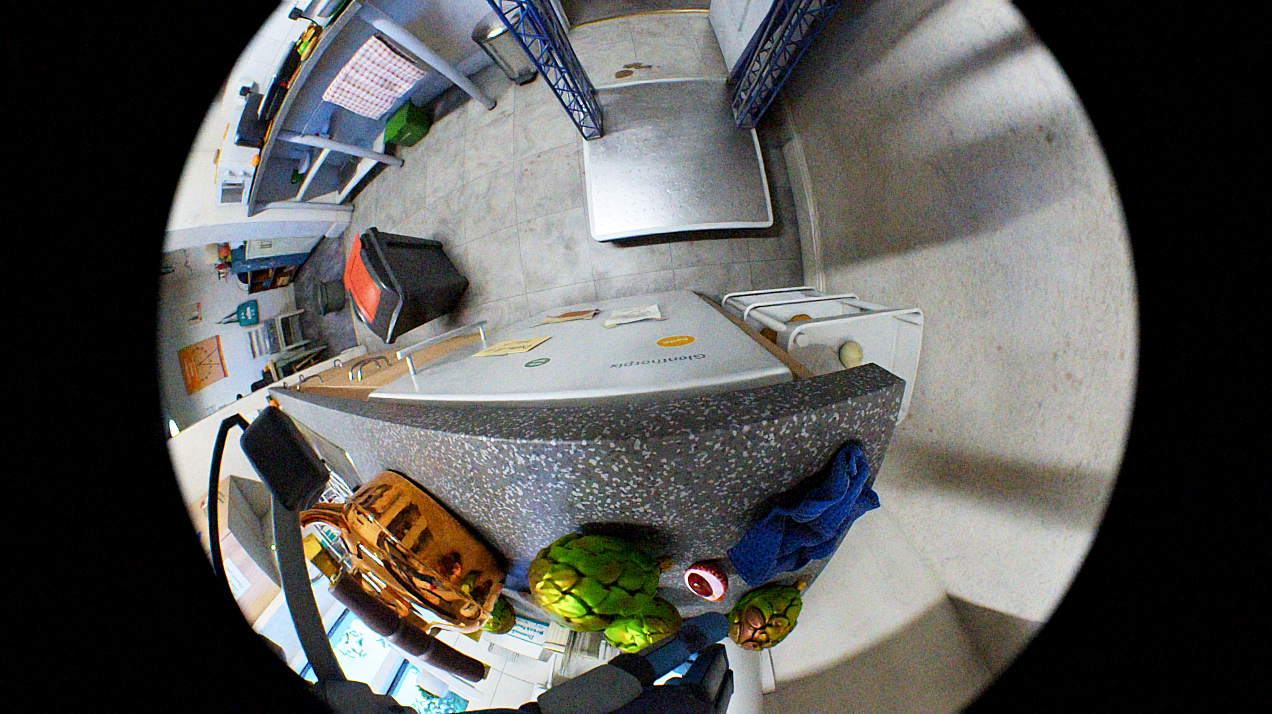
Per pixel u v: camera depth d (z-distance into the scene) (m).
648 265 0.980
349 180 0.721
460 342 0.760
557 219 0.952
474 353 0.392
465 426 0.137
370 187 0.900
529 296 1.033
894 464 0.439
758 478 0.121
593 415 0.144
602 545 0.112
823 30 0.271
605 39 0.700
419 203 0.938
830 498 0.091
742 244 0.939
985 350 0.192
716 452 0.117
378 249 0.566
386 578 0.064
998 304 0.155
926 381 0.360
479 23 0.371
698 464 0.119
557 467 0.125
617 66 0.753
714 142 0.689
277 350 0.805
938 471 0.275
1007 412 0.125
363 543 0.069
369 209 0.940
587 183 0.748
